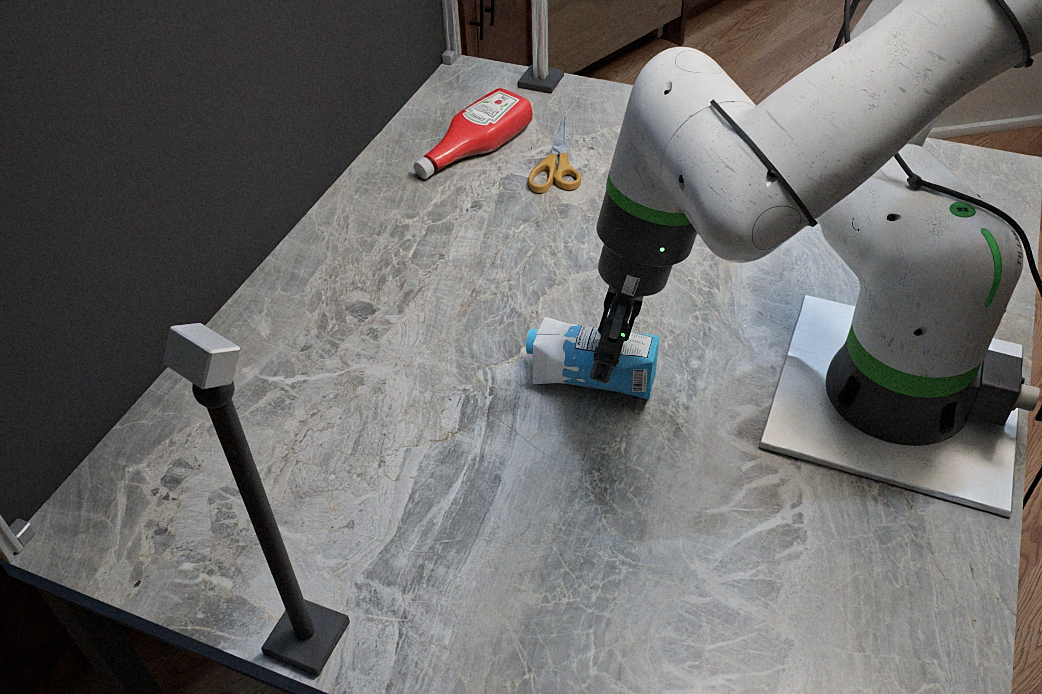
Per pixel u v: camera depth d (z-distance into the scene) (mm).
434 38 1617
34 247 936
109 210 1017
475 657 894
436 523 1000
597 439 1071
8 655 1399
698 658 886
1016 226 910
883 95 739
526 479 1036
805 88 760
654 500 1011
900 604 917
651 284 991
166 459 1072
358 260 1302
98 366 1060
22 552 992
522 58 2559
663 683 870
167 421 1111
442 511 1010
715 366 1143
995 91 2643
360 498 1026
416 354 1174
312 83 1311
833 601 922
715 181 777
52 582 970
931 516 985
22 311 942
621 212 936
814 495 1008
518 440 1074
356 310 1233
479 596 939
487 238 1326
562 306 1225
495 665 888
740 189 766
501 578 952
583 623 915
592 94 1579
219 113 1145
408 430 1089
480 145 1440
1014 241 897
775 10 3269
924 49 731
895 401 1013
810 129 749
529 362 1158
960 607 913
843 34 1050
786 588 933
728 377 1130
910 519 984
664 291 1238
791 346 1147
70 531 1009
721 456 1048
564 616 920
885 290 948
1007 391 999
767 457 1045
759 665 879
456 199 1391
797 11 3259
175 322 1166
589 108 1550
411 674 885
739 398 1106
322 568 967
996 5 712
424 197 1397
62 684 1518
